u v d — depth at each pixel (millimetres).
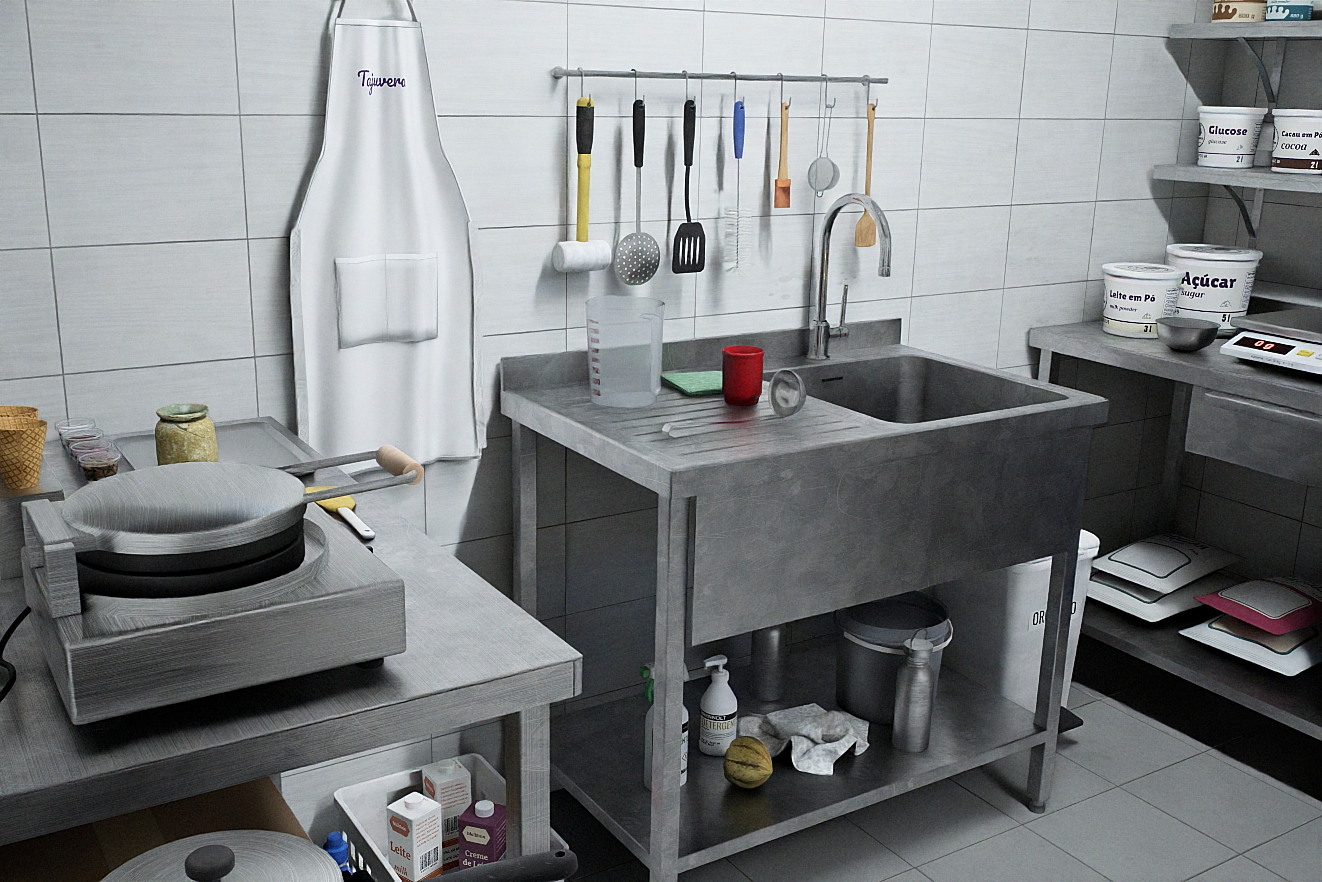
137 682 1157
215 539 1192
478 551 2538
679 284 2643
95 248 2037
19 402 2030
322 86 2166
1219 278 3203
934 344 3072
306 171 2185
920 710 2546
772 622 2169
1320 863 2585
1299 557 3397
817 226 2799
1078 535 2580
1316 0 3177
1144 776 2896
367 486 1323
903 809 2741
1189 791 2838
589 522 2662
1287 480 3399
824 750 2514
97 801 1101
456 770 2475
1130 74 3215
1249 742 3058
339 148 2193
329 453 2293
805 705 2746
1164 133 3335
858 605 2819
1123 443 3547
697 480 2005
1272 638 2986
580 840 2602
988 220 3071
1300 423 2608
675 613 2073
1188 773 2913
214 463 1343
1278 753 3010
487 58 2309
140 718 1188
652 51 2483
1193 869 2555
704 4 2520
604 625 2745
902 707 2557
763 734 2619
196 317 2145
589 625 2724
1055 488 2482
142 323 2101
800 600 2191
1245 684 2901
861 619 2831
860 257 2885
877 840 2630
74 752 1126
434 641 1363
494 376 2466
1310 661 2943
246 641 1202
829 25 2691
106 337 2077
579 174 2399
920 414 2879
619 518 2700
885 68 2797
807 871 2518
